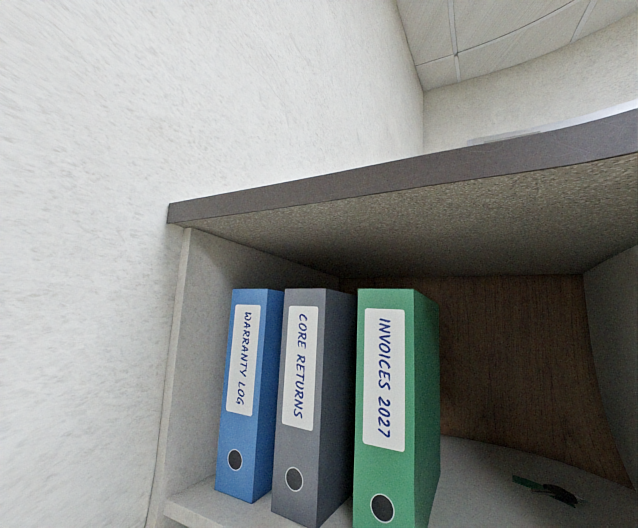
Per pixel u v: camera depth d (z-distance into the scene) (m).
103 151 0.426
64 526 0.391
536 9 1.991
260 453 0.482
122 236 0.445
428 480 0.461
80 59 0.411
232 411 0.502
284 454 0.449
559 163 0.270
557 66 2.216
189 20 0.560
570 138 0.270
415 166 0.328
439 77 2.467
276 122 0.783
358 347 0.423
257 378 0.491
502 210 0.379
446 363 0.837
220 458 0.497
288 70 0.839
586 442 0.695
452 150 0.313
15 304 0.346
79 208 0.399
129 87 0.461
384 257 0.677
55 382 0.372
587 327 0.718
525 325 0.770
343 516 0.445
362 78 1.344
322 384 0.439
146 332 0.471
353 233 0.507
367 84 1.398
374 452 0.392
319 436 0.428
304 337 0.464
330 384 0.459
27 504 0.365
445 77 2.464
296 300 0.481
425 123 2.578
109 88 0.437
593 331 0.689
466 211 0.389
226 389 0.514
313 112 0.952
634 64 2.061
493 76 2.390
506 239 0.498
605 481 0.670
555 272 0.741
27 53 0.374
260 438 0.483
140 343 0.463
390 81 1.741
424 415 0.444
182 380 0.498
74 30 0.411
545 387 0.734
